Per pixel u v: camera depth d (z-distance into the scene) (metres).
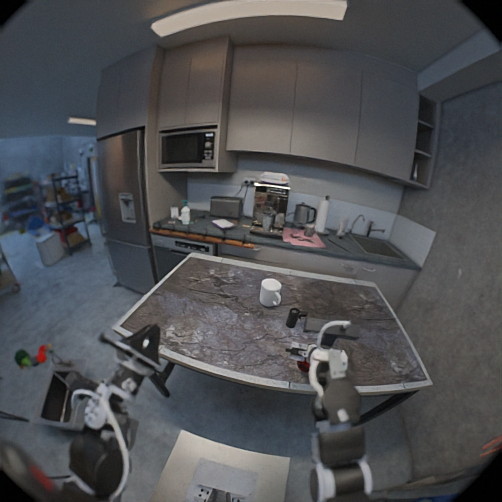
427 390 0.546
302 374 0.446
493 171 0.326
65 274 1.812
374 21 0.339
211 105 0.972
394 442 0.483
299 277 0.968
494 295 0.325
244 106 1.045
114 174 1.179
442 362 0.535
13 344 0.674
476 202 0.477
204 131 1.068
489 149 0.318
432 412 0.422
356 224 1.528
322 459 0.123
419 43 0.316
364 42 0.533
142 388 0.876
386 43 0.457
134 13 0.376
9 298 1.061
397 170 0.944
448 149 0.643
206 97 0.951
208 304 0.722
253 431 0.723
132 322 0.567
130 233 1.388
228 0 0.391
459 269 0.597
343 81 0.794
